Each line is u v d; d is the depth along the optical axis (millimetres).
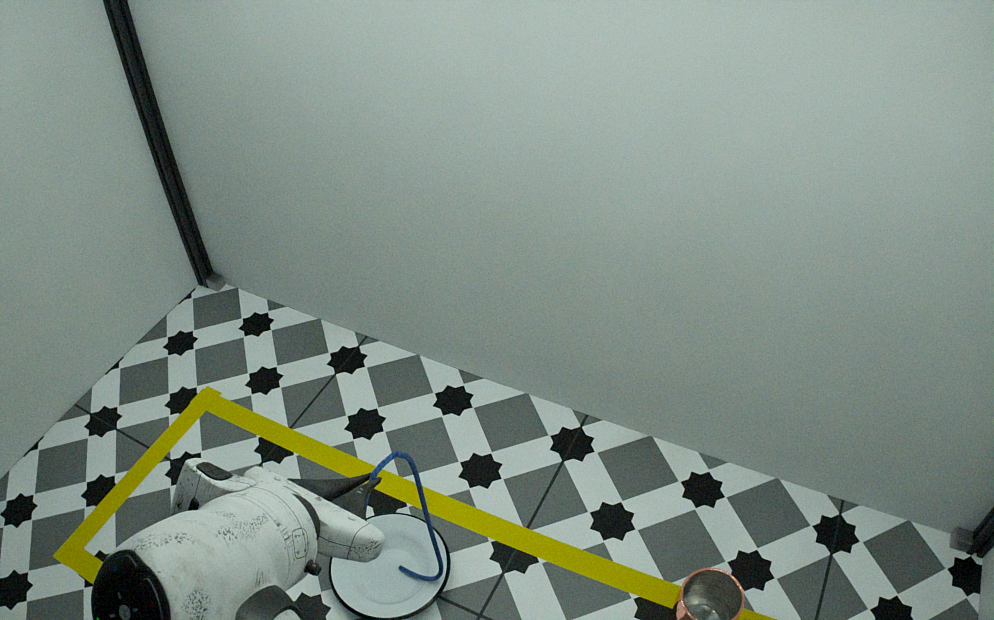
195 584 421
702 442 1204
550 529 1128
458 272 1206
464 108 991
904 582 1022
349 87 1057
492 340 1278
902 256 832
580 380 1241
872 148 769
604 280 1076
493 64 926
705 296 1011
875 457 1050
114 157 1261
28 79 1049
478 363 1337
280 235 1363
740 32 759
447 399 1324
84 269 1268
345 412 1306
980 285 803
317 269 1377
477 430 1272
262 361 1399
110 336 1369
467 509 1158
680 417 1189
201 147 1305
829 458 1096
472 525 1137
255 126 1202
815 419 1059
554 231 1060
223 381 1363
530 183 1024
